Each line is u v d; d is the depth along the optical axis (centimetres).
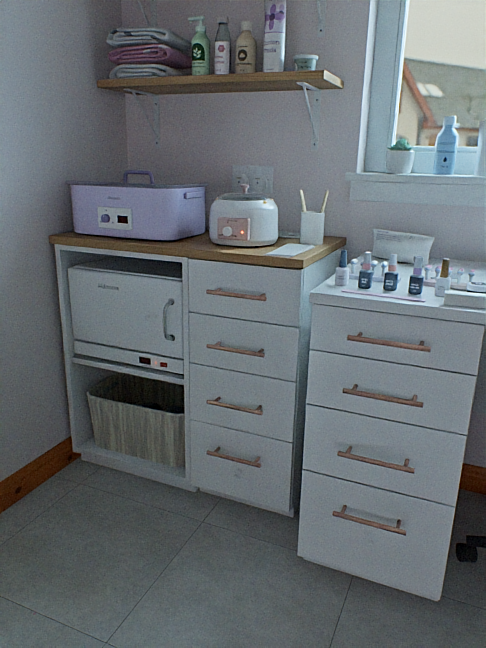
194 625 122.9
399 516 122.8
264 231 145.0
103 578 136.1
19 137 149.3
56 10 155.2
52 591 131.7
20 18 144.2
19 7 143.4
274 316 139.3
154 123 187.1
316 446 126.7
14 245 153.0
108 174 186.8
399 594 133.0
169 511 162.4
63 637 119.1
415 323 109.5
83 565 140.2
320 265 148.1
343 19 154.6
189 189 155.0
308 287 140.1
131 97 188.4
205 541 150.0
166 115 184.9
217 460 159.7
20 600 128.8
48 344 171.1
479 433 171.0
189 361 154.1
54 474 179.7
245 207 142.1
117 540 149.6
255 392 147.9
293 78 143.4
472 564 143.5
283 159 172.6
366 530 127.4
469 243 157.1
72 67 164.1
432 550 121.8
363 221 167.7
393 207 163.0
